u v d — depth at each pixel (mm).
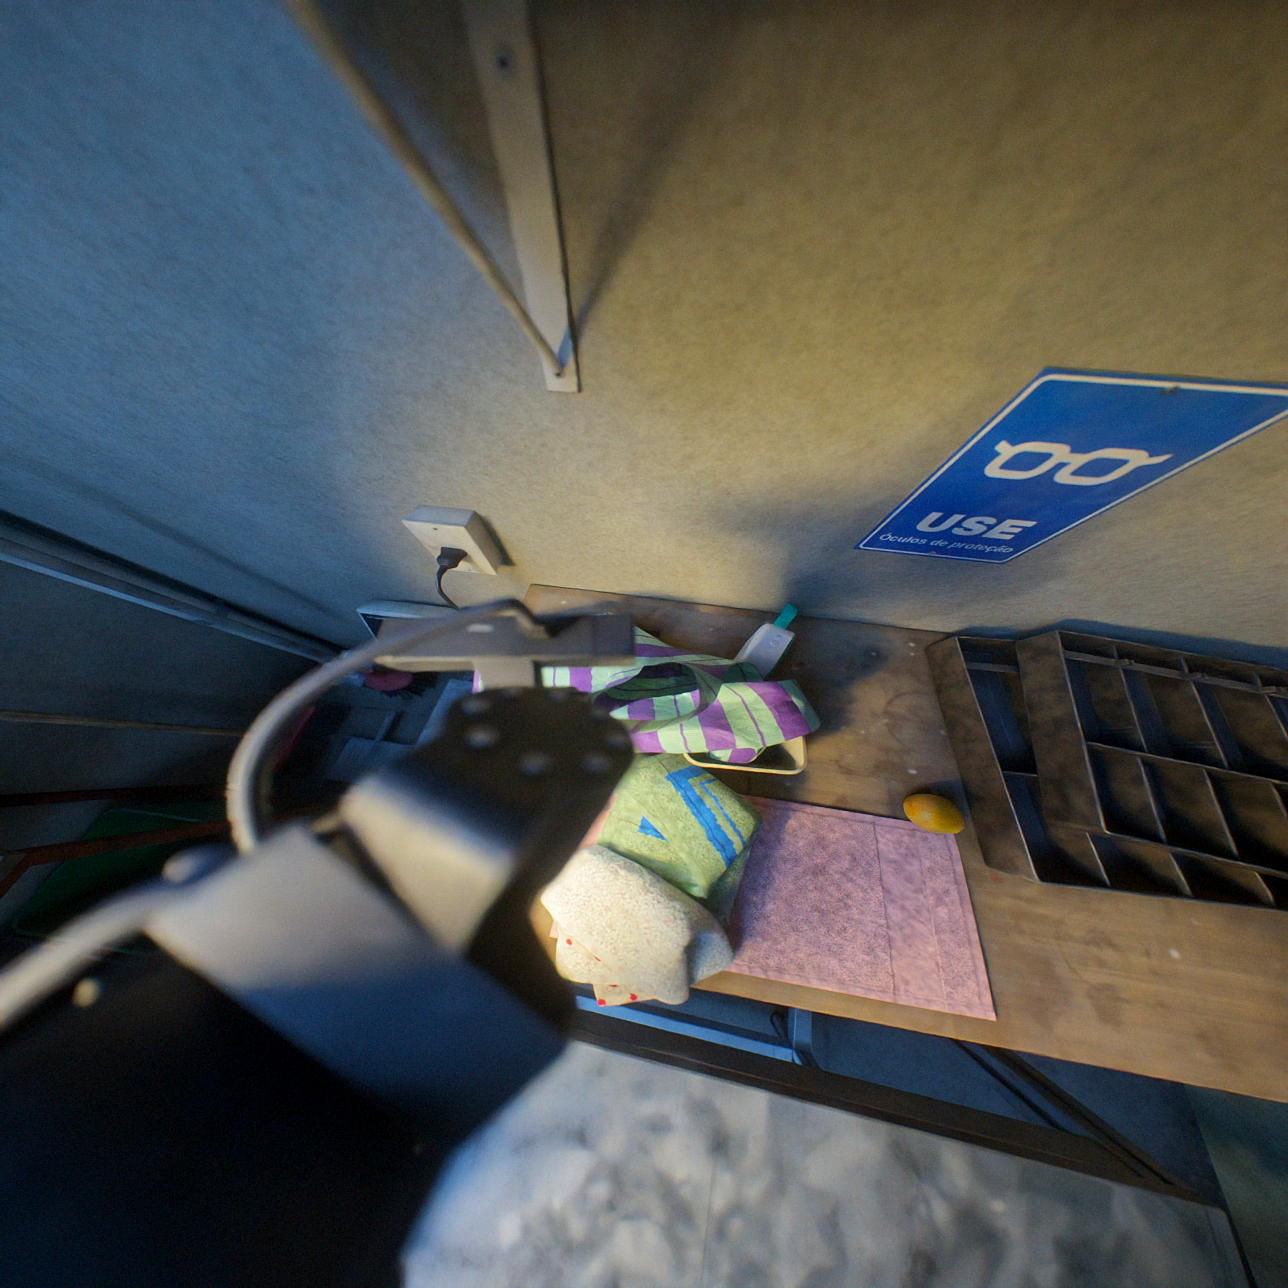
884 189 160
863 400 247
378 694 1345
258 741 105
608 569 519
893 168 154
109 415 366
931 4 122
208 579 831
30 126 179
